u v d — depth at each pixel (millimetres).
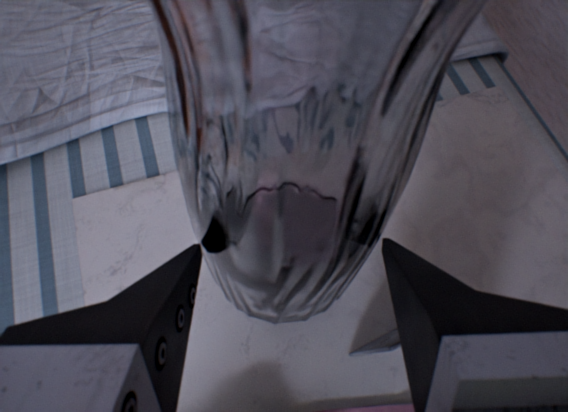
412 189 248
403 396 198
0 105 251
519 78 522
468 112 276
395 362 204
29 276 215
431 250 231
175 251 224
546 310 99
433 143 263
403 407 193
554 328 93
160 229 229
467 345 87
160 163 248
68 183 239
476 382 81
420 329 106
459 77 291
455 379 83
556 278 228
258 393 195
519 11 492
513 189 251
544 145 268
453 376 84
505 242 236
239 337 206
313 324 210
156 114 264
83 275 215
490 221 241
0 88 259
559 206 248
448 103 278
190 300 134
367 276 223
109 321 101
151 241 225
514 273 228
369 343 200
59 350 90
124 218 231
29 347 91
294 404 194
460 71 293
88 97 262
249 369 200
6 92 258
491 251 233
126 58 279
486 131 270
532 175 256
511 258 231
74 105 259
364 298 218
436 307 102
